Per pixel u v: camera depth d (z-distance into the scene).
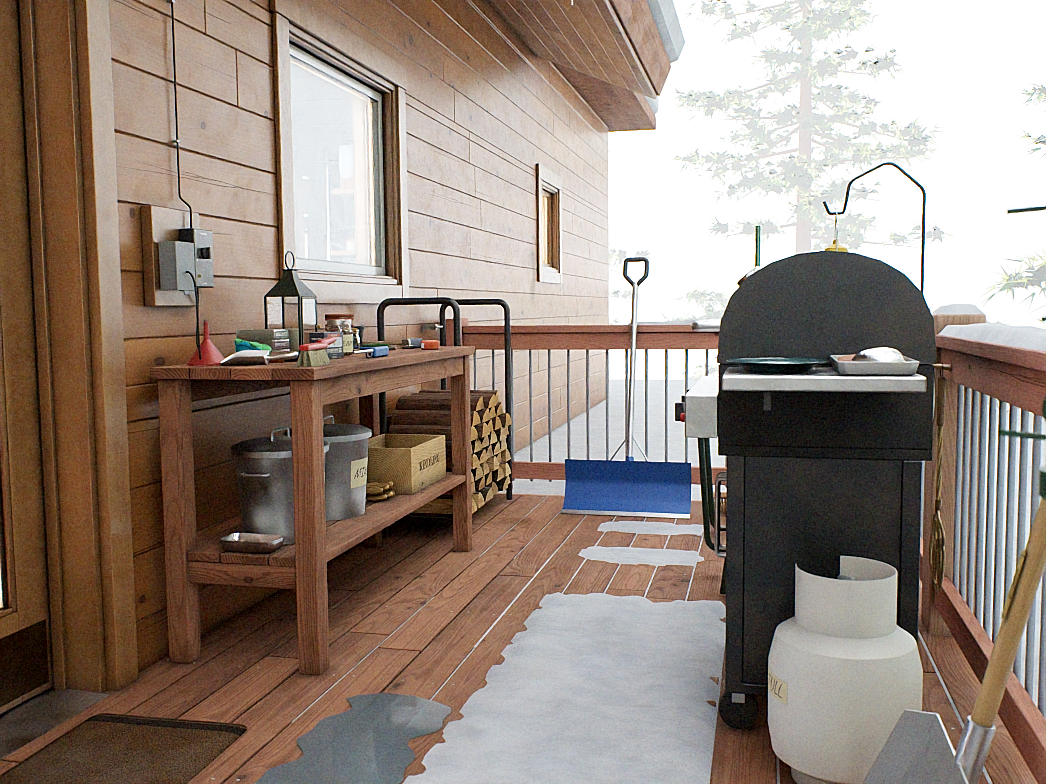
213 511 3.102
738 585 2.260
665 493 4.738
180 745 2.246
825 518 2.207
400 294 4.634
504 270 6.562
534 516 4.720
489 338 5.208
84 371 2.509
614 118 10.326
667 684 2.545
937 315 2.892
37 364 2.527
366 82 4.331
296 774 2.117
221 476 3.146
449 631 3.046
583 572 3.707
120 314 2.588
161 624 2.838
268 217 3.428
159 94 2.804
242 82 3.248
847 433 2.174
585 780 2.049
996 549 2.370
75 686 2.596
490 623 3.119
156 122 2.791
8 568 2.457
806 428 2.194
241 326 3.259
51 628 2.585
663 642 2.868
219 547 2.816
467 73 5.702
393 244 4.613
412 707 2.466
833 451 2.185
